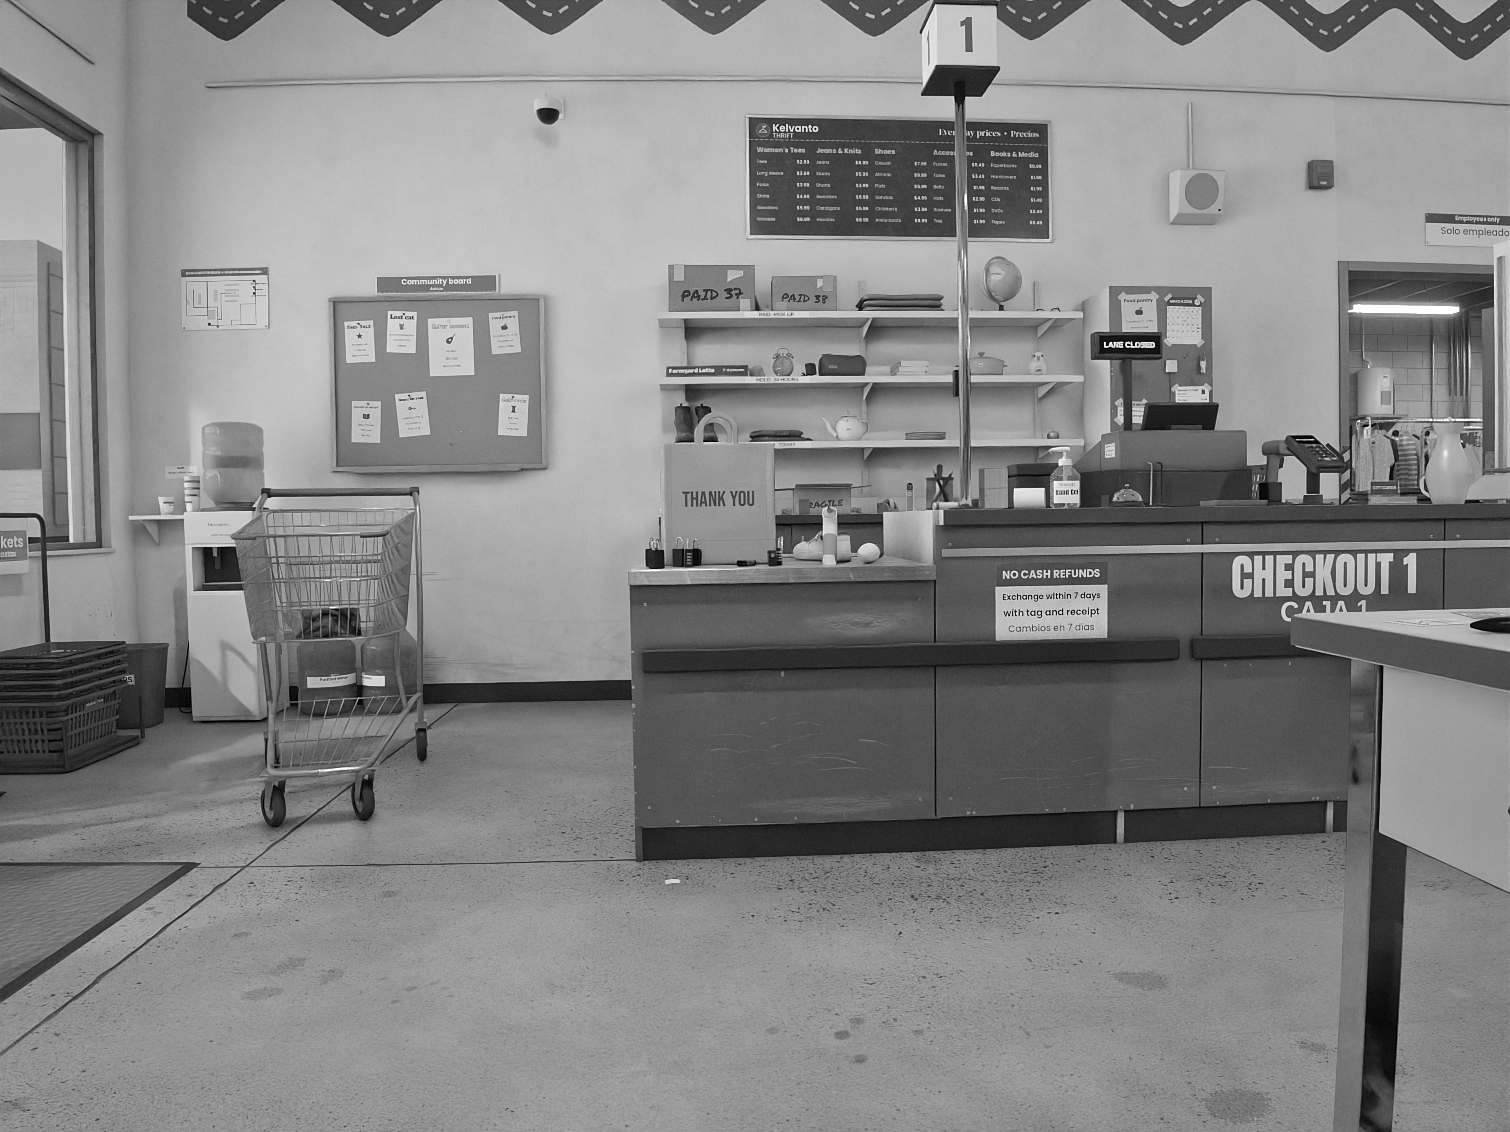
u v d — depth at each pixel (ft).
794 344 15.922
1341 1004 2.556
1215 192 15.778
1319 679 8.514
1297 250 16.263
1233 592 8.442
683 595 8.217
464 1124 4.650
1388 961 2.461
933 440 15.081
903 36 15.809
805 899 7.474
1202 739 8.483
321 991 6.015
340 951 6.599
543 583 15.879
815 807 8.341
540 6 15.509
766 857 8.431
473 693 15.884
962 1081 4.970
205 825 9.414
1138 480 9.317
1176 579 8.415
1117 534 8.374
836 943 6.677
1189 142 16.054
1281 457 9.840
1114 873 7.860
